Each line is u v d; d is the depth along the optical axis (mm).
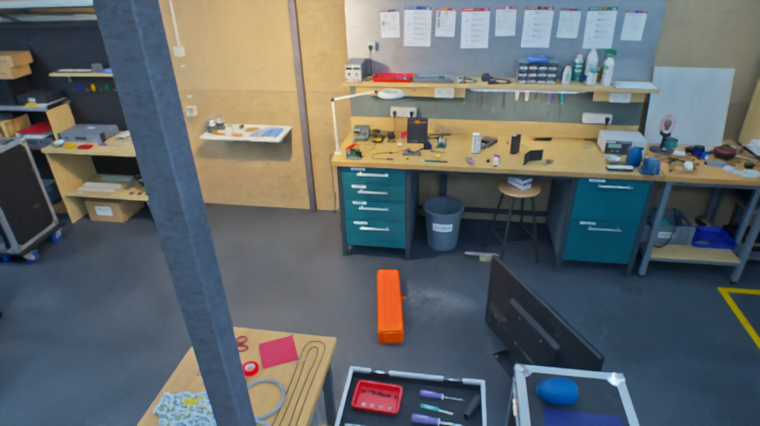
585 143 3859
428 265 3965
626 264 3747
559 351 2524
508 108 3960
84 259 4142
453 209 4219
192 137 4677
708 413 2646
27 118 4733
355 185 3751
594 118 3839
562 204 3744
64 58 4393
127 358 3111
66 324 3408
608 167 3365
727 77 3633
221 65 4269
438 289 3685
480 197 4498
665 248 3716
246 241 4350
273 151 4610
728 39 3528
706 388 2798
